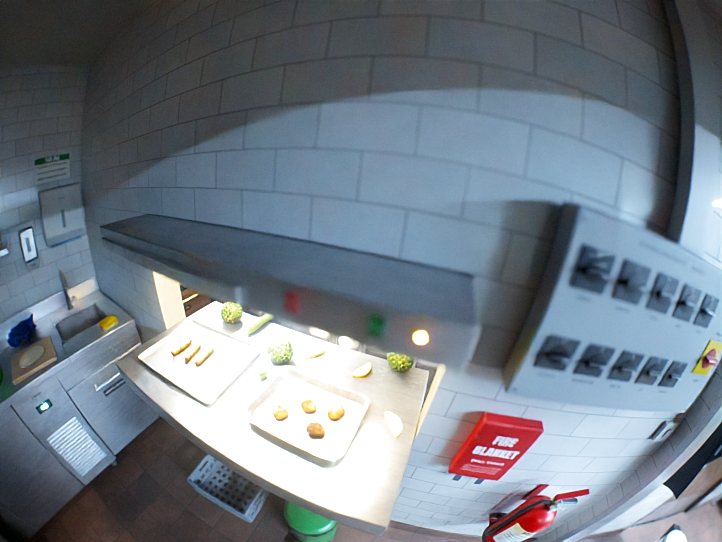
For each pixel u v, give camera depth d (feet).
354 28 1.216
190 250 1.491
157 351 2.721
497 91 1.132
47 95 1.664
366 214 1.666
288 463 1.842
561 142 1.104
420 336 1.078
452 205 1.470
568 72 0.912
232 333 3.403
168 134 1.997
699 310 0.753
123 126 2.233
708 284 0.686
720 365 0.811
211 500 3.233
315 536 2.493
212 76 1.632
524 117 1.136
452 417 2.015
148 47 1.700
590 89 0.895
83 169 3.068
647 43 0.515
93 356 2.788
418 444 2.274
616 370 1.124
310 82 1.449
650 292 0.924
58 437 1.836
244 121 1.699
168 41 1.606
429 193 1.490
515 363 1.451
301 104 1.526
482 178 1.354
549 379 1.327
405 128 1.394
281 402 2.465
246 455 1.827
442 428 2.097
